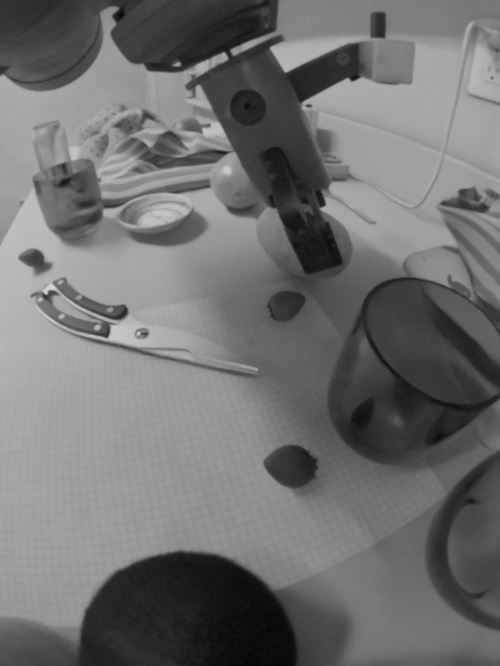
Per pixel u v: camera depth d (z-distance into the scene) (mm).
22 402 161
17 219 382
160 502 125
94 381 181
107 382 181
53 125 418
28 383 173
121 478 133
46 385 174
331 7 432
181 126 578
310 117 516
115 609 52
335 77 154
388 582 87
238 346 209
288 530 114
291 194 153
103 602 52
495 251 176
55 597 76
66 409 162
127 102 1890
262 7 120
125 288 258
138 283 263
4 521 100
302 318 231
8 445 136
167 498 127
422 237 345
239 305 242
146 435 154
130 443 150
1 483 116
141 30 90
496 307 137
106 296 249
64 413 160
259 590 65
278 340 214
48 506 113
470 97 283
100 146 548
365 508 120
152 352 198
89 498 121
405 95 382
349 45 143
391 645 60
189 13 86
